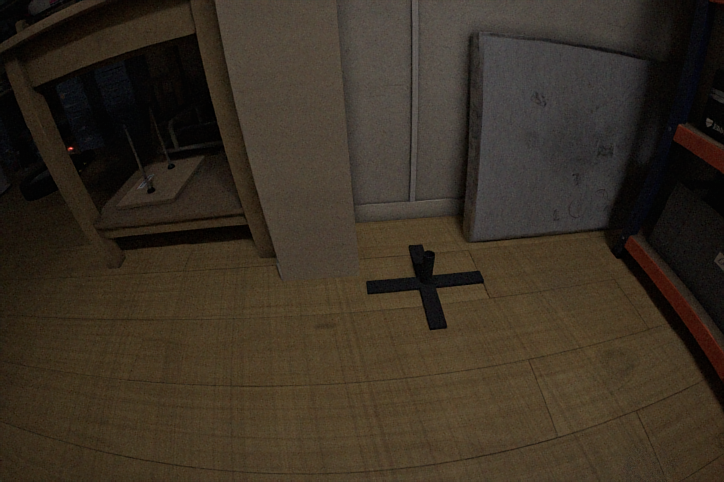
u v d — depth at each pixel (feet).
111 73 5.698
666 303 2.328
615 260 2.833
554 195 2.918
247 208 2.745
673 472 1.240
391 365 2.196
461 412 1.879
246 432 1.816
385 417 1.895
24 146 6.441
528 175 2.799
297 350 2.323
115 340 2.359
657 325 2.168
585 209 3.018
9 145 6.869
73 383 1.978
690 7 1.903
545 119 2.529
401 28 2.285
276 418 1.902
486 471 1.554
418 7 2.173
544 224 3.081
